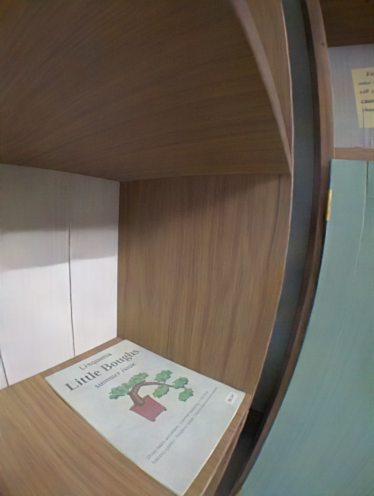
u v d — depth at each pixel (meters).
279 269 0.277
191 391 0.327
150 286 0.426
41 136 0.178
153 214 0.399
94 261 0.425
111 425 0.258
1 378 0.302
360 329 0.248
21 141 0.186
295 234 0.569
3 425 0.236
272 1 0.197
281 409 0.329
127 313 0.475
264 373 0.668
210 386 0.338
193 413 0.281
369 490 0.217
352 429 0.251
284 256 0.271
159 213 0.391
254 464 0.366
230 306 0.330
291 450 0.321
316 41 0.223
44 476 0.180
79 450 0.220
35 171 0.302
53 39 0.065
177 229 0.372
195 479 0.188
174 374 0.371
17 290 0.312
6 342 0.306
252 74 0.082
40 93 0.107
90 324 0.440
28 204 0.305
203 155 0.228
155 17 0.056
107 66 0.086
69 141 0.196
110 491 0.174
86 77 0.095
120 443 0.231
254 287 0.303
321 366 0.284
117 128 0.167
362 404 0.243
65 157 0.253
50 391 0.315
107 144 0.208
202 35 0.063
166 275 0.399
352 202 0.237
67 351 0.403
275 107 0.111
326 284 0.274
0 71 0.081
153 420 0.270
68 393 0.310
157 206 0.391
